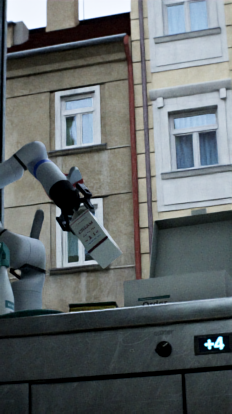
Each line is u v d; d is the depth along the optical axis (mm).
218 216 2245
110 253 2493
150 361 1807
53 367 1857
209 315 1789
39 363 1868
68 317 1868
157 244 2275
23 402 1849
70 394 1827
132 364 1815
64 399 1828
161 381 1786
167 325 1820
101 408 1801
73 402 1821
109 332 1849
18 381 1870
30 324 1885
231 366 1772
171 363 1794
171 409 1763
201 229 2262
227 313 1781
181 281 1920
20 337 1897
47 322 1876
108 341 1843
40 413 1832
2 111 3203
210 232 2246
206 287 1898
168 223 2283
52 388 1842
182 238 2262
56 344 1871
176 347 1801
